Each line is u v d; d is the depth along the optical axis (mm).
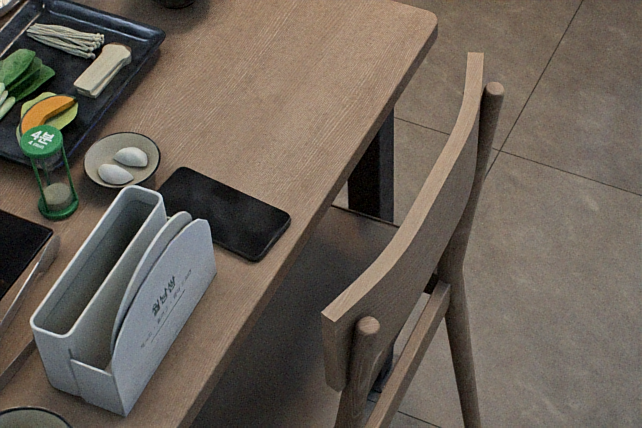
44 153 1423
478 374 2218
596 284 2326
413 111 2613
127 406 1326
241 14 1711
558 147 2536
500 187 2478
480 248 2388
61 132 1579
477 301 2313
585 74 2659
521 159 2520
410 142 2560
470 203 1695
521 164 2512
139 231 1348
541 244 2388
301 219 1487
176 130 1583
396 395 1730
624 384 2193
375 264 1357
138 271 1252
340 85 1620
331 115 1588
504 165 2512
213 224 1476
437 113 2606
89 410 1339
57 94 1620
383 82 1620
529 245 2387
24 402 1348
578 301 2304
